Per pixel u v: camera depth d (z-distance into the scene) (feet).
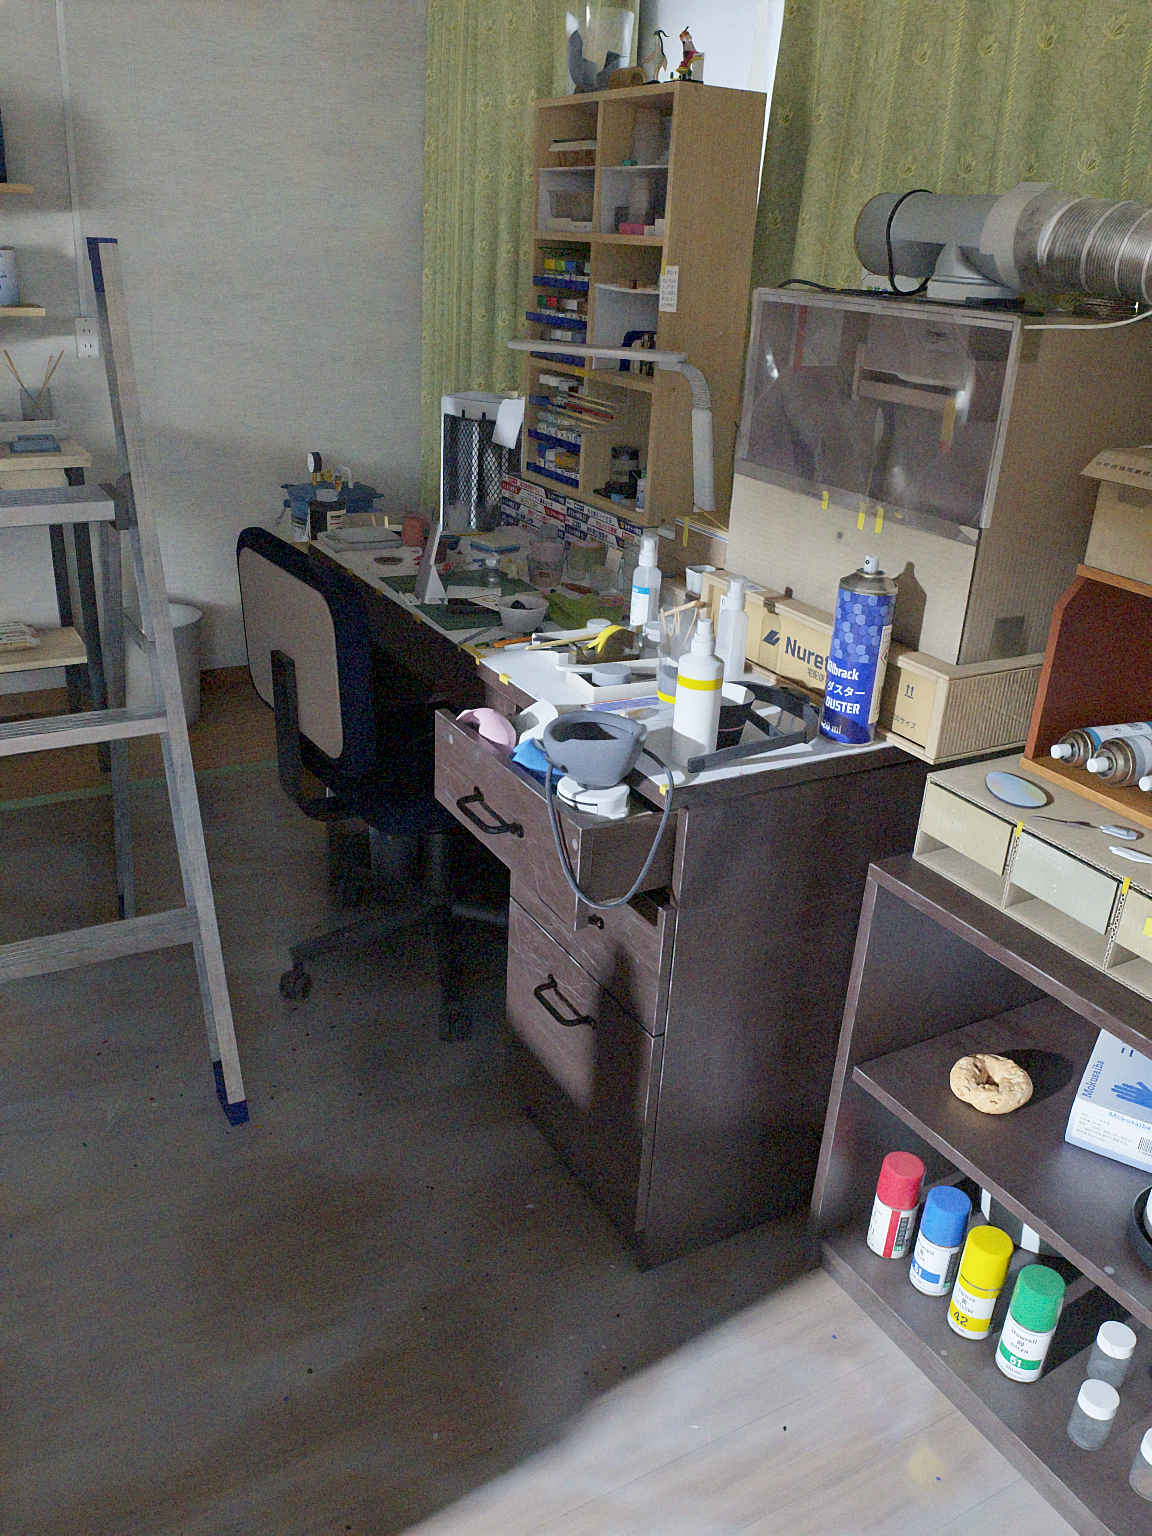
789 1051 5.151
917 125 5.952
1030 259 4.446
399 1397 4.606
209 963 5.857
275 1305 4.973
